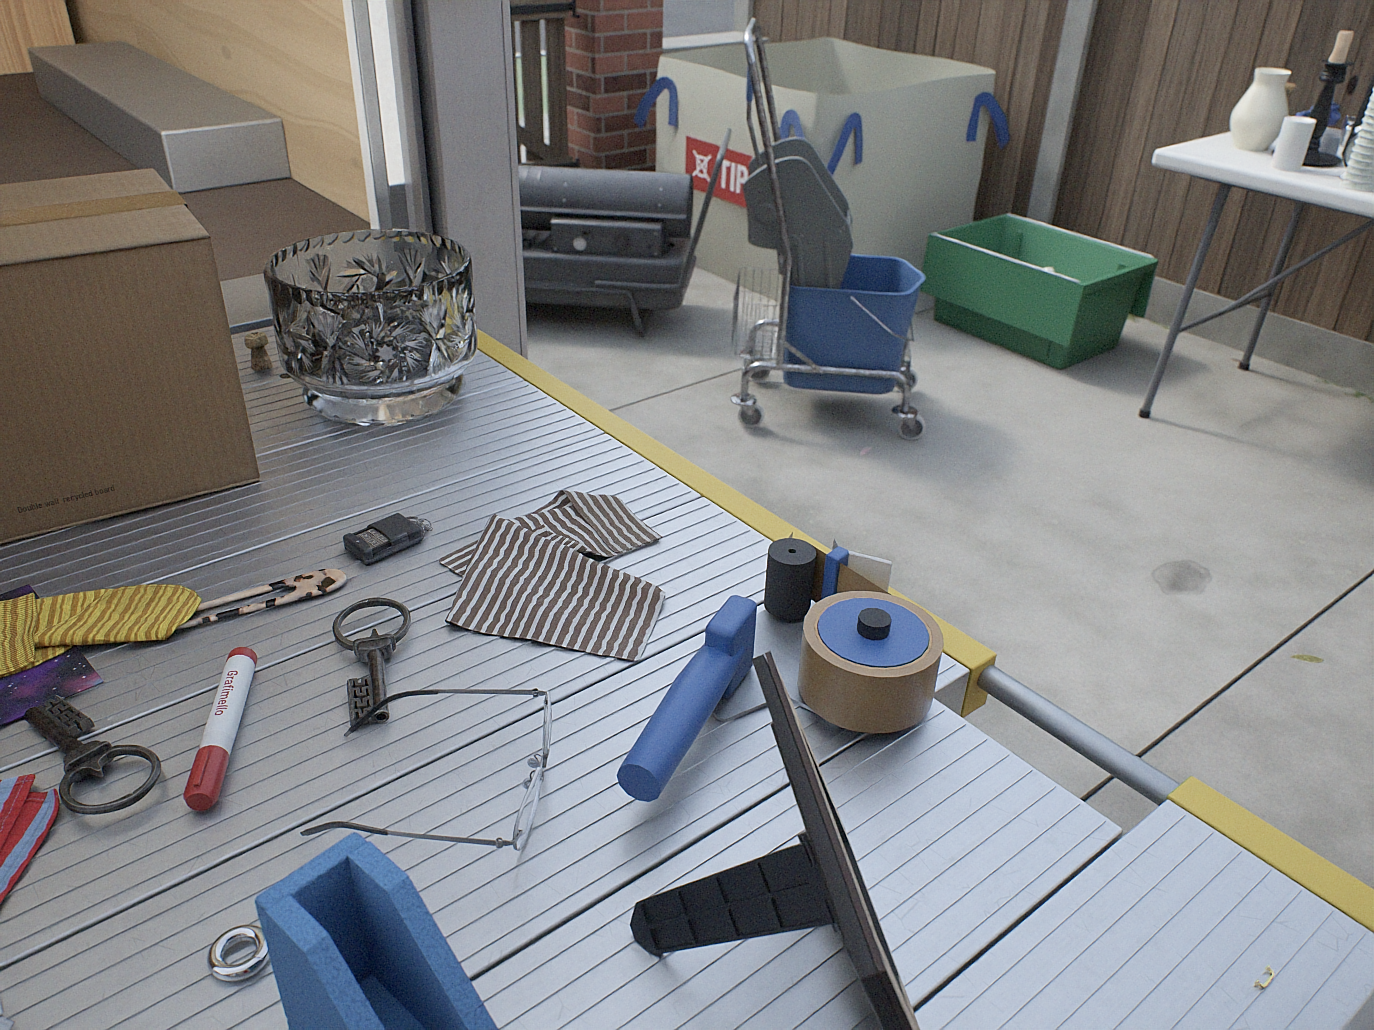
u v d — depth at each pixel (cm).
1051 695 209.8
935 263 361.8
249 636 79.8
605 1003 55.4
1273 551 255.8
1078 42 368.3
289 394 114.3
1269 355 353.1
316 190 178.1
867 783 68.7
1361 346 330.6
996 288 345.8
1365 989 57.1
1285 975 57.8
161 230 86.9
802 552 80.6
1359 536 262.6
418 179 133.8
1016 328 349.3
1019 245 377.8
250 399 112.7
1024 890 62.1
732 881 54.3
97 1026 53.4
